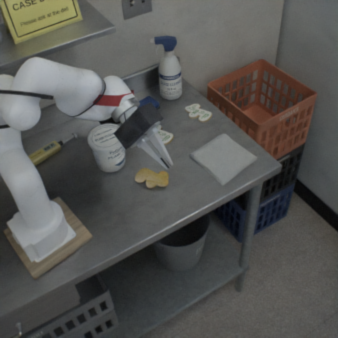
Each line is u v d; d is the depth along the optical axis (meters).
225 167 1.286
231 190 1.223
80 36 1.110
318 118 1.891
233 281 1.907
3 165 0.978
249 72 1.855
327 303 1.785
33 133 1.478
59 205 1.211
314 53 1.761
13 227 1.072
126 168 1.324
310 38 1.748
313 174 2.078
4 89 0.877
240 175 1.265
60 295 1.079
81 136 1.458
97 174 1.313
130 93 1.001
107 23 1.156
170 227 1.144
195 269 1.731
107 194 1.247
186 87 1.633
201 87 1.841
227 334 1.722
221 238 1.838
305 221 2.126
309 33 1.743
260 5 1.743
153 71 1.609
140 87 1.621
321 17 1.649
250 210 1.447
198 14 1.595
